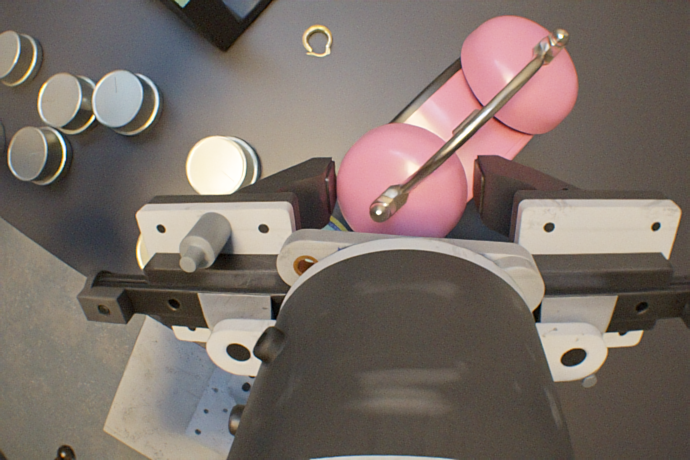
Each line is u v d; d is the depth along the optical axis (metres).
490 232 0.297
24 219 0.318
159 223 0.116
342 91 0.298
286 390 0.059
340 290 0.074
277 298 0.110
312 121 0.301
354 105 0.298
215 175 0.277
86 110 0.290
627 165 0.288
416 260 0.076
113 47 0.307
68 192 0.314
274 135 0.302
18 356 1.081
